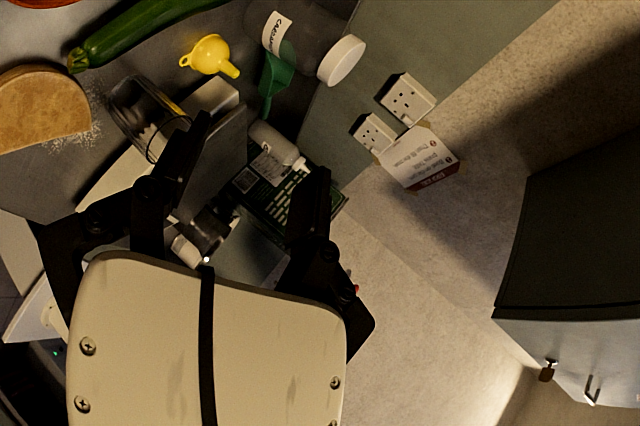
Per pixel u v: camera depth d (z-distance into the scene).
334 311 0.096
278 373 0.068
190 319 0.061
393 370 0.954
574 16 0.171
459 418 0.978
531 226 0.330
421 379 0.981
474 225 0.637
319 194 0.120
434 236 0.802
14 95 0.073
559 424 0.791
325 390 0.075
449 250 0.807
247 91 0.480
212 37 0.265
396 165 0.651
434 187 0.633
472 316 1.107
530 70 0.279
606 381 0.192
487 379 1.099
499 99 0.354
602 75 0.195
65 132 0.143
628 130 0.207
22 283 0.206
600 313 0.149
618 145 0.219
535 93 0.300
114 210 0.068
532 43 0.246
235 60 0.361
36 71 0.083
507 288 0.297
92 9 0.104
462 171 0.523
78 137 0.185
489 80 0.341
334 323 0.091
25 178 0.134
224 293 0.072
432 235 0.805
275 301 0.081
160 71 0.241
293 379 0.070
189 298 0.064
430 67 0.394
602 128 0.245
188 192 0.388
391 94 0.462
